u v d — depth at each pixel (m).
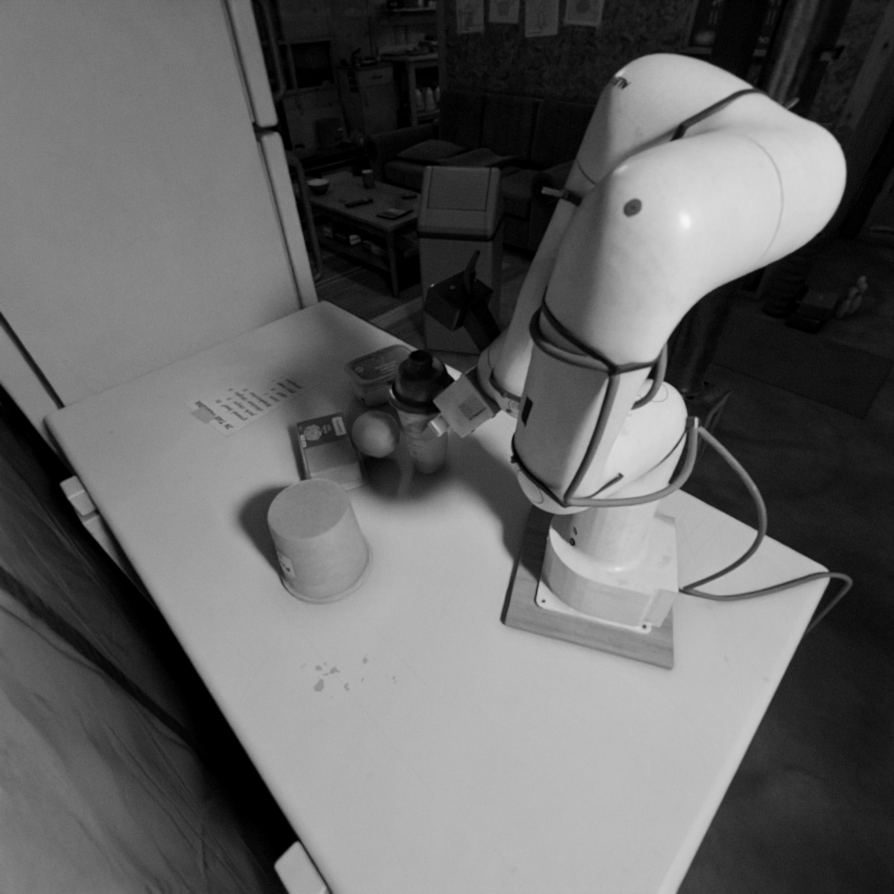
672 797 0.449
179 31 0.884
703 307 1.421
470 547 0.659
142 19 0.843
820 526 1.721
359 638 0.569
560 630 0.559
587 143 0.335
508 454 0.790
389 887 0.409
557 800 0.450
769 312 2.809
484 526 0.684
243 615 0.594
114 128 0.883
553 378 0.305
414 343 2.702
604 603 0.540
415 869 0.417
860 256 3.399
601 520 0.490
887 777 1.174
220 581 0.630
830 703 1.298
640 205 0.224
